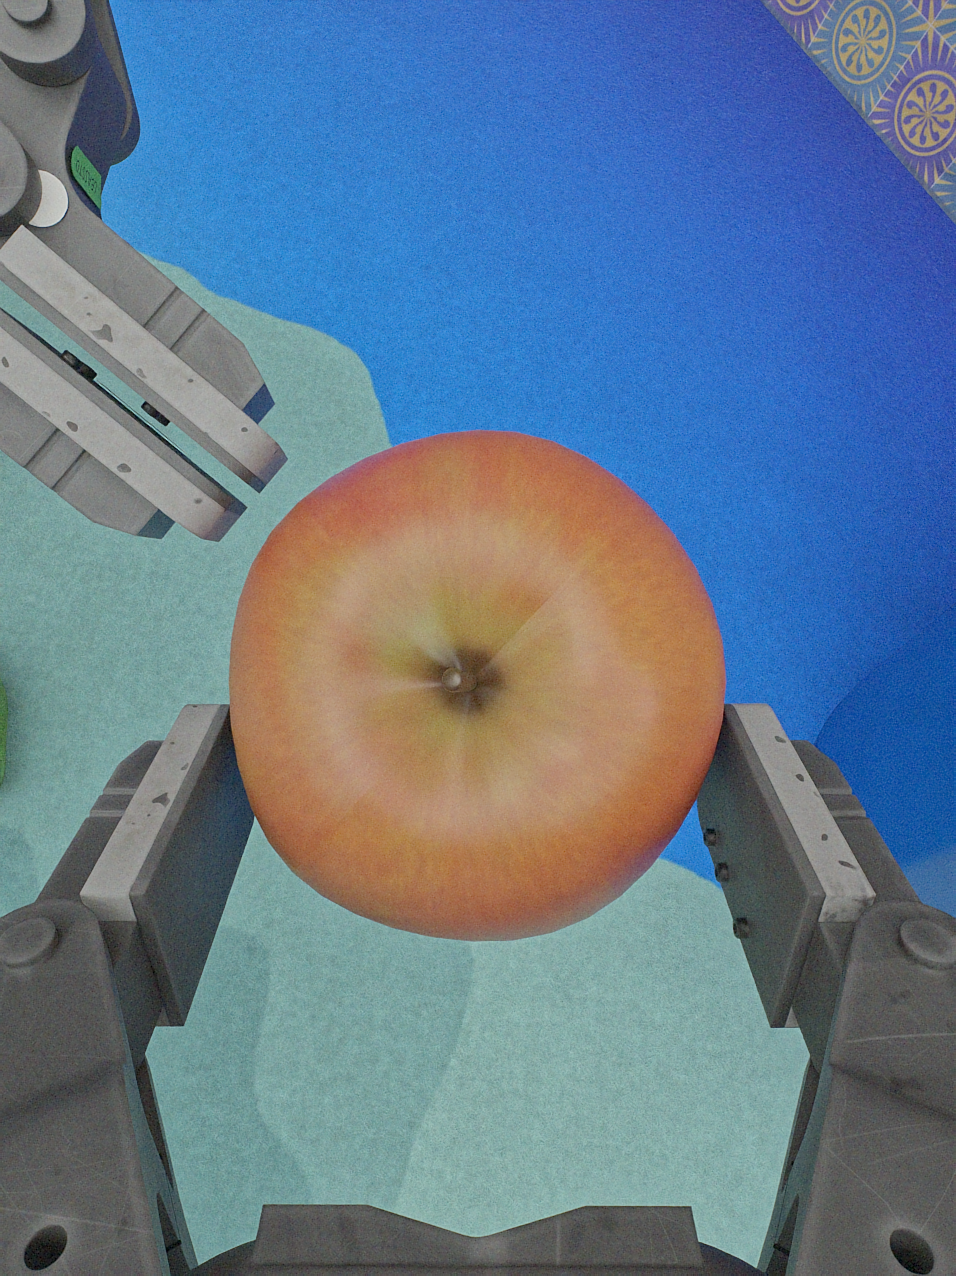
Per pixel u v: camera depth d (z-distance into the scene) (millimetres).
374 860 89
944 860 300
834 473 525
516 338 519
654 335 536
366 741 88
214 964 391
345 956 401
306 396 485
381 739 89
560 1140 392
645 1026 412
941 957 71
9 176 91
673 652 90
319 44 564
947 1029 67
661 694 89
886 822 345
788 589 496
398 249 525
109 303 95
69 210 97
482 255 533
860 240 586
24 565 432
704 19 628
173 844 89
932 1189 52
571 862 88
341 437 481
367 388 493
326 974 397
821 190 595
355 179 536
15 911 78
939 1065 64
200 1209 363
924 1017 68
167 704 423
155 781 96
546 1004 408
